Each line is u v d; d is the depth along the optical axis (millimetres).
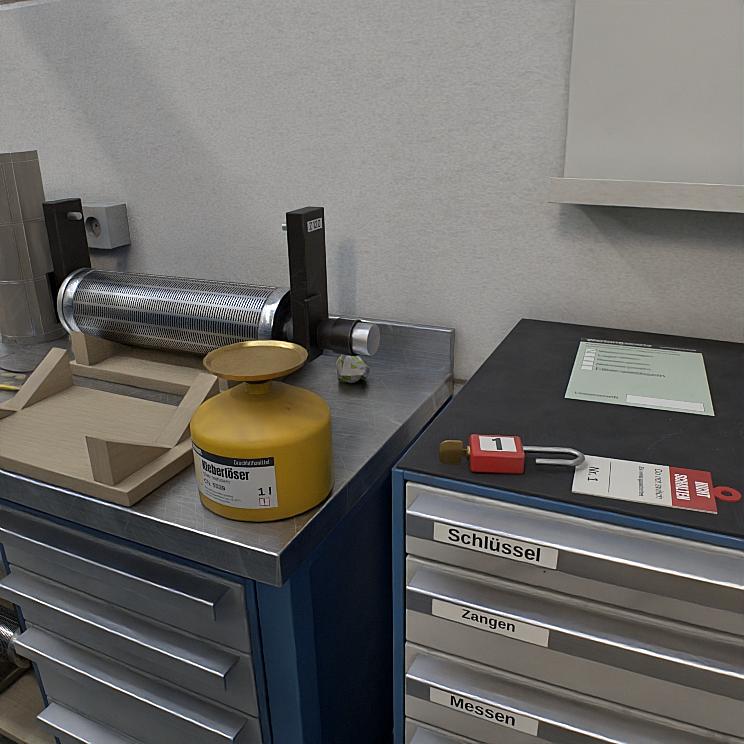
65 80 1215
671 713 563
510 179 945
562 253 949
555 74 873
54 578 915
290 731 812
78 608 878
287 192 1100
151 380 1023
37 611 900
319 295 954
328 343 960
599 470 580
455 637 635
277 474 680
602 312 953
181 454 796
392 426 899
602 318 956
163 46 1105
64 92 1225
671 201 765
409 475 596
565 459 602
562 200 817
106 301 1072
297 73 1023
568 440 636
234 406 697
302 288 936
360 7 949
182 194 1190
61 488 766
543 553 523
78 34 1168
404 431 914
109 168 1240
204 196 1171
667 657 509
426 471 590
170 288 1037
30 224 1188
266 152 1092
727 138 802
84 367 1078
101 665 920
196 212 1190
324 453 717
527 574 577
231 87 1078
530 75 887
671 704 560
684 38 785
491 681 623
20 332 1236
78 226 1137
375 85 979
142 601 844
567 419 677
